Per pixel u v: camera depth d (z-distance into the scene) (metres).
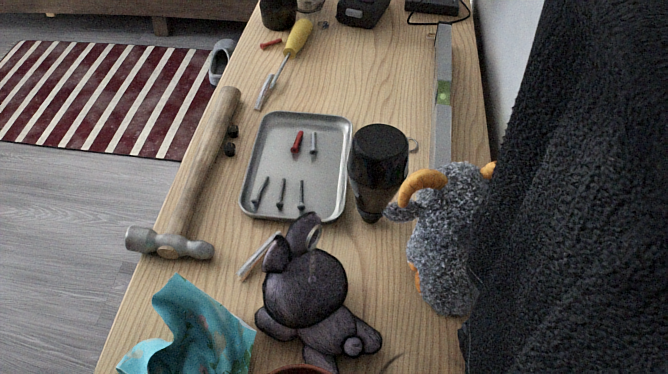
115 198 1.508
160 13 1.997
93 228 1.432
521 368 0.213
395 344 0.559
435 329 0.572
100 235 1.417
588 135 0.212
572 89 0.250
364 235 0.657
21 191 1.515
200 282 0.605
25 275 1.317
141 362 0.506
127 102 1.795
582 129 0.216
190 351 0.523
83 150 1.633
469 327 0.359
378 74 0.884
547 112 0.270
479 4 1.086
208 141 0.728
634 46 0.167
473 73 0.897
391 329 0.572
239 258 0.629
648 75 0.154
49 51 2.018
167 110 1.769
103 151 1.631
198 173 0.690
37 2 2.012
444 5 1.012
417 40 0.961
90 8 2.012
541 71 0.263
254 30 0.969
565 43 0.242
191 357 0.515
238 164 0.734
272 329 0.533
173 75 1.904
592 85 0.207
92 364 1.164
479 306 0.342
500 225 0.346
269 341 0.558
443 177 0.510
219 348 0.514
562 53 0.247
